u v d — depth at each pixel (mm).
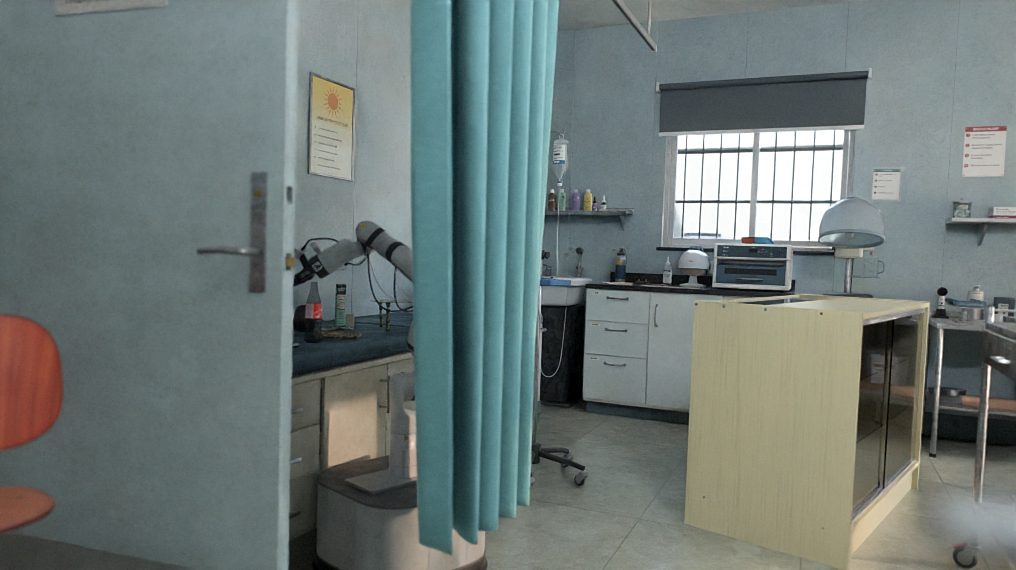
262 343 1614
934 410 3897
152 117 1684
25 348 1395
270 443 1618
